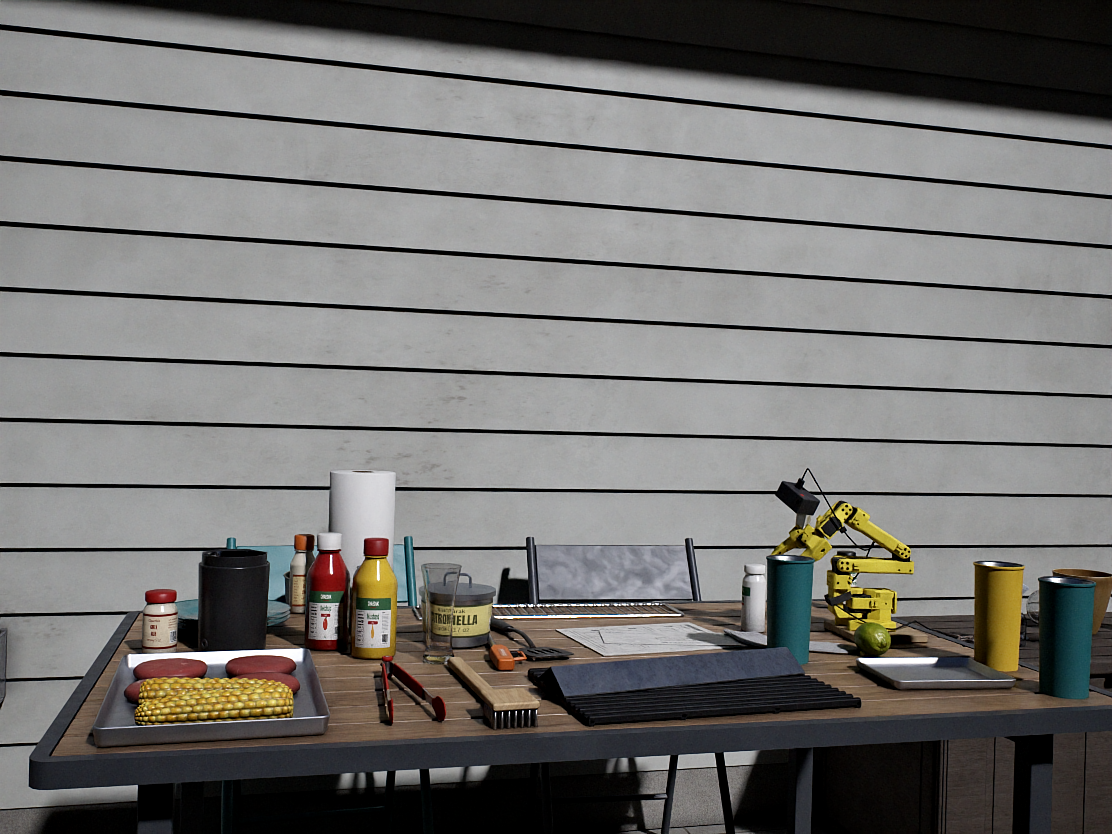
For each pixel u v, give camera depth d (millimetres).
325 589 1759
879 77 3089
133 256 2582
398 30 2739
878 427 3088
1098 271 3278
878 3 3079
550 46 2841
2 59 2506
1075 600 1591
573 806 2867
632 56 2899
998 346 3195
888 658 1762
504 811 2819
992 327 3182
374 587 1709
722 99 2958
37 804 2530
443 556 2779
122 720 1337
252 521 2654
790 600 1762
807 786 2294
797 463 3027
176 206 2605
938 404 3143
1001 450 3200
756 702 1479
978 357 3175
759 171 2997
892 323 3097
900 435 3104
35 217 2522
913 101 3113
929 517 3135
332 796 2707
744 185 2982
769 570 1788
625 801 2903
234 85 2637
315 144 2689
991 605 1767
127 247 2580
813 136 3035
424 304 2754
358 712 1416
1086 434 3267
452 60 2770
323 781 2698
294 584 2066
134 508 2586
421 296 2754
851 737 1437
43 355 2537
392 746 1283
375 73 2728
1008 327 3196
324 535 1765
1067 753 2544
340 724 1368
